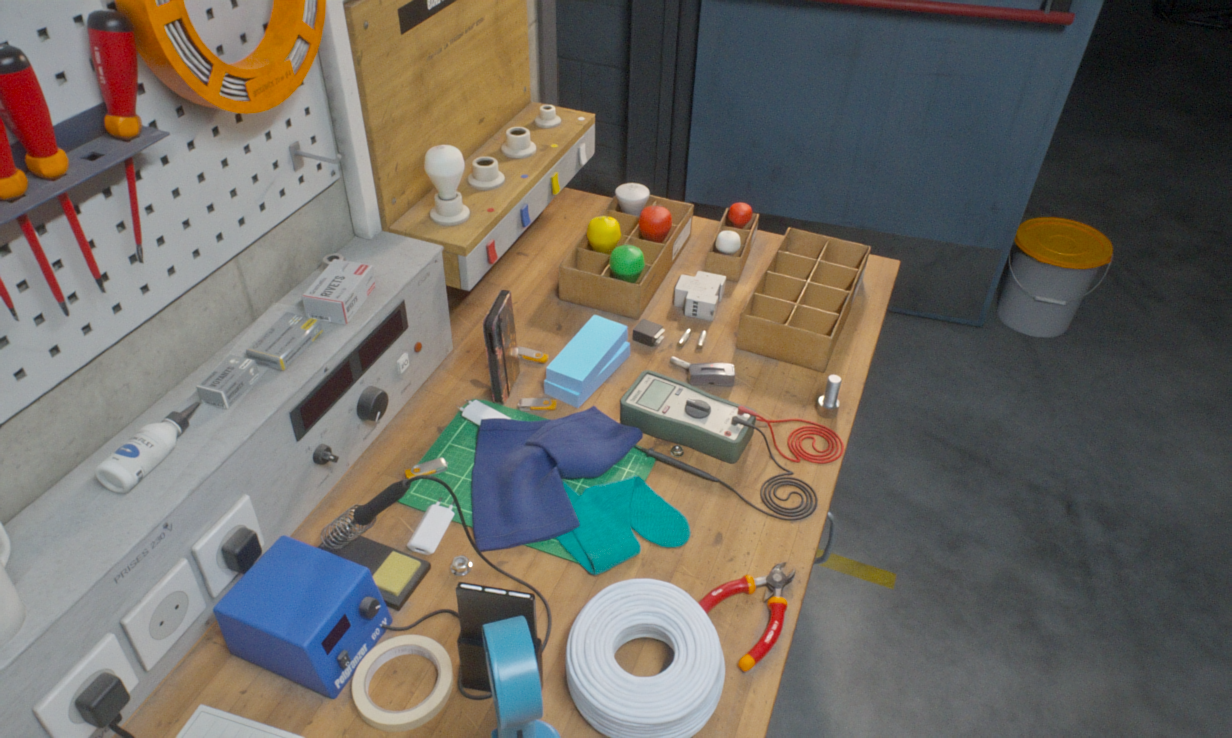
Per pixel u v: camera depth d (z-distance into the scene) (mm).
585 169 3386
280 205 1163
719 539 1174
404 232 1389
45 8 823
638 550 1144
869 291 1606
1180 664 2097
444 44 1419
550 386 1365
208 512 1004
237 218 1098
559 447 1244
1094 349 2956
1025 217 3579
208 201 1049
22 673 836
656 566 1139
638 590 1036
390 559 1115
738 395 1388
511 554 1149
